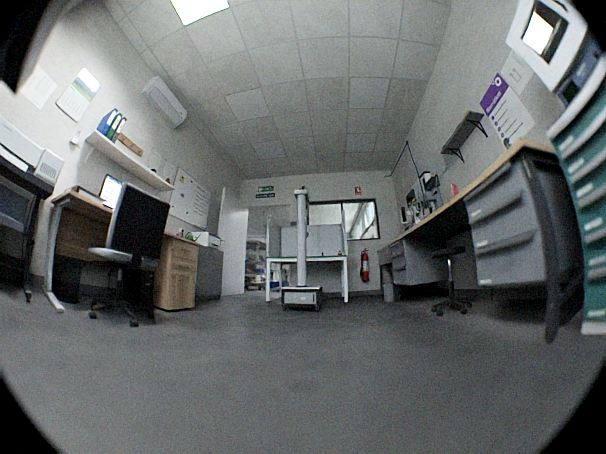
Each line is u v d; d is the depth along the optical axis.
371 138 3.352
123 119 1.276
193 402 0.331
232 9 1.231
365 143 3.506
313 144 3.601
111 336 0.534
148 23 1.065
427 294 2.461
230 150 3.710
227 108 2.658
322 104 2.661
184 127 2.652
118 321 0.758
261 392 0.465
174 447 0.132
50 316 0.309
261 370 0.639
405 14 1.179
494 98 0.946
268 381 0.549
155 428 0.164
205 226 3.260
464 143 1.581
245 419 0.308
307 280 3.887
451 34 1.126
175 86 2.082
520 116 0.714
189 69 1.875
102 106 1.141
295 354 0.843
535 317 0.401
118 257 0.835
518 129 0.776
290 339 1.099
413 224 1.842
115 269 1.395
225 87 2.274
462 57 1.147
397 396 0.375
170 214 2.382
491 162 1.200
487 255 0.712
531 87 0.496
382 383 0.478
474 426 0.116
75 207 0.804
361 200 4.319
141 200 0.994
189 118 2.741
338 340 1.049
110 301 0.843
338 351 0.862
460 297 1.644
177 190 2.552
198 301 2.284
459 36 1.026
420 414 0.254
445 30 1.182
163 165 2.254
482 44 0.790
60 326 0.312
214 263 2.758
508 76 0.681
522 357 0.230
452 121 1.718
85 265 1.028
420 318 1.261
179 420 0.231
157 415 0.214
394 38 1.509
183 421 0.233
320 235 3.990
